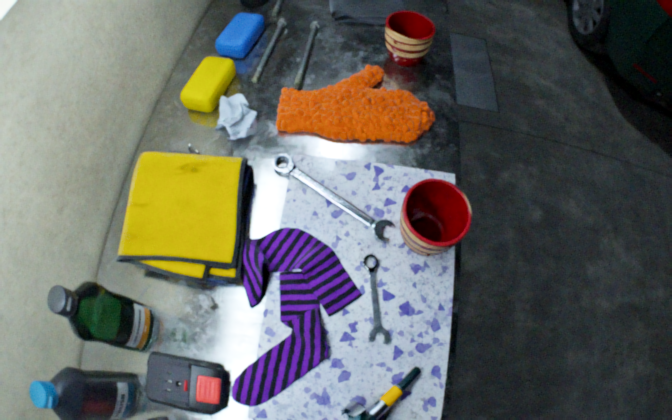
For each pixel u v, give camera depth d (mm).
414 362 468
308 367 463
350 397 451
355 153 587
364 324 488
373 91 615
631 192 1560
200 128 609
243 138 599
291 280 508
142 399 440
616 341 1268
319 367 466
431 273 514
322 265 510
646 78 1401
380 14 716
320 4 742
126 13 463
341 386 456
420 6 745
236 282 510
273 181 569
